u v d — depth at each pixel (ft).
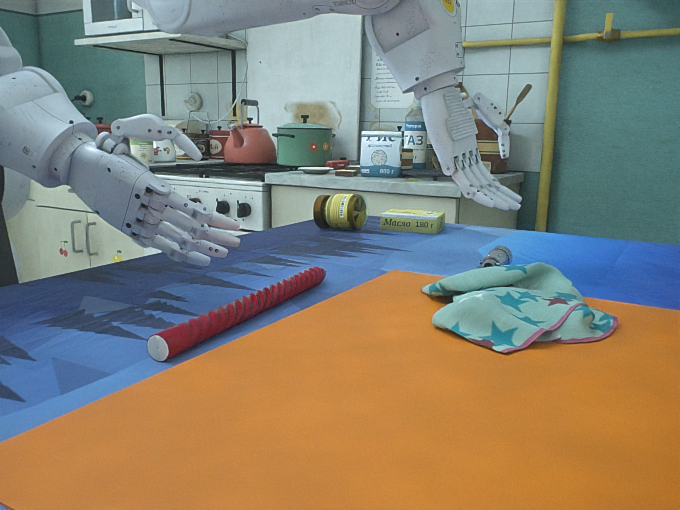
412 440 1.131
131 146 6.693
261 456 1.068
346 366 1.477
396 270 2.484
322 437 1.137
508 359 1.538
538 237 3.337
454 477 1.013
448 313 1.726
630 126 5.751
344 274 2.428
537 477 1.017
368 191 5.158
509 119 6.300
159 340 1.488
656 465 1.059
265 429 1.164
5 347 1.583
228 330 1.742
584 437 1.152
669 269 2.606
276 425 1.180
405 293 2.139
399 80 2.406
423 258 2.750
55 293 2.093
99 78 9.371
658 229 5.782
